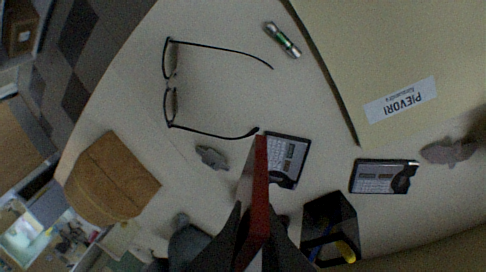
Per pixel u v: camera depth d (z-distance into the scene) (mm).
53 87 1627
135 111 377
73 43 1261
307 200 364
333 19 192
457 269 242
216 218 483
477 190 234
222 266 68
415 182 274
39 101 1872
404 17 163
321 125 281
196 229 522
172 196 490
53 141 2232
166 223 588
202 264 69
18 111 1922
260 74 271
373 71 206
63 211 2034
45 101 1815
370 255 404
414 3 151
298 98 272
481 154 206
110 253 550
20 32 1030
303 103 273
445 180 252
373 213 334
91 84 1420
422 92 194
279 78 266
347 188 323
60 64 1426
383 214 328
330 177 322
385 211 324
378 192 295
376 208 326
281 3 215
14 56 1155
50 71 1522
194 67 293
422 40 167
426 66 178
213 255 74
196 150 356
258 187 113
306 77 254
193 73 299
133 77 336
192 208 491
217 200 441
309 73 250
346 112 260
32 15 1039
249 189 120
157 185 466
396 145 257
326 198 336
